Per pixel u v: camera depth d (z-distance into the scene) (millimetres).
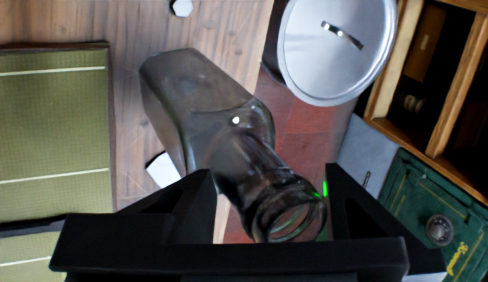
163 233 92
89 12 183
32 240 221
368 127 1515
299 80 1077
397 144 1388
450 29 1421
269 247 86
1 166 191
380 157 1465
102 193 228
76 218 98
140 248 90
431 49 1351
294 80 1071
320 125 1552
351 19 1041
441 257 102
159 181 249
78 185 218
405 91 1529
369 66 1175
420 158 1284
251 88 251
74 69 186
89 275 97
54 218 221
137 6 193
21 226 207
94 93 197
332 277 81
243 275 84
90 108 200
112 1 186
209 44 223
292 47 1012
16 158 193
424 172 1269
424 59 1381
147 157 240
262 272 83
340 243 84
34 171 201
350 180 128
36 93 183
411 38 1412
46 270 236
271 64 1297
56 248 92
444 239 1198
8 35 170
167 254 88
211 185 142
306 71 1069
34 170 201
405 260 79
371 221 117
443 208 1208
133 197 250
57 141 200
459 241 1152
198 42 219
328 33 1029
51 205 216
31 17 171
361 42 1101
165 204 121
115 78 207
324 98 1151
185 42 215
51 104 189
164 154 241
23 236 216
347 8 1019
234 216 1579
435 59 1500
